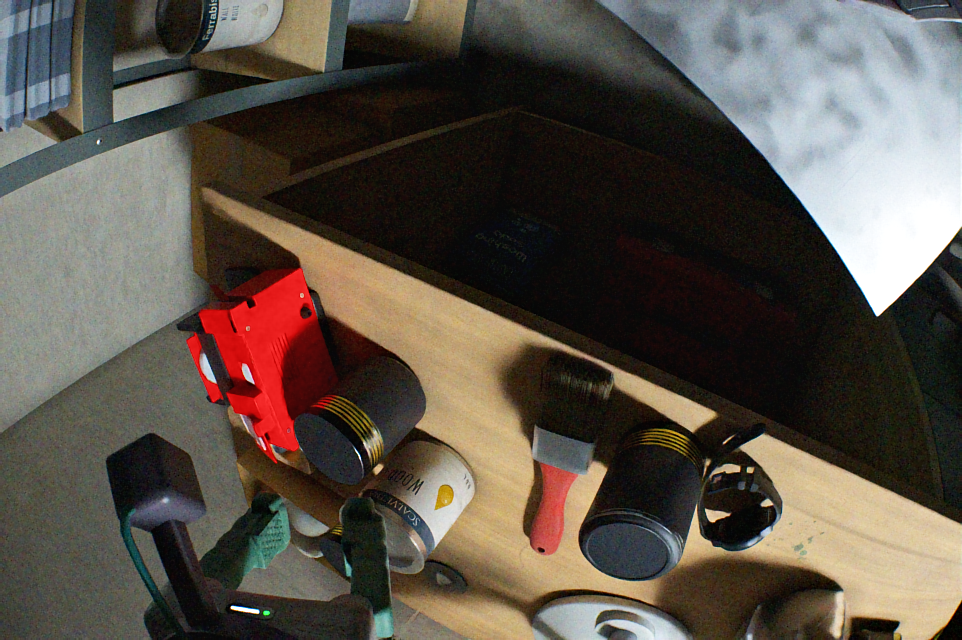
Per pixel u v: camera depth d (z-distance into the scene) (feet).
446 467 1.547
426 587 2.136
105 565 2.068
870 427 1.735
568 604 1.617
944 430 1.196
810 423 2.595
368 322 1.562
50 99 1.362
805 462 1.014
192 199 3.366
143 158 3.053
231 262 1.810
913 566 0.851
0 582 1.592
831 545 1.034
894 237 1.022
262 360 1.438
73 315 2.944
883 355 1.858
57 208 2.551
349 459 1.331
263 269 1.724
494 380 1.409
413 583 2.178
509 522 1.637
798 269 3.022
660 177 3.327
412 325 1.476
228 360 1.493
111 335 3.331
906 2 0.532
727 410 1.119
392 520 1.343
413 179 2.788
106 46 1.401
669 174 3.284
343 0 2.385
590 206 3.688
